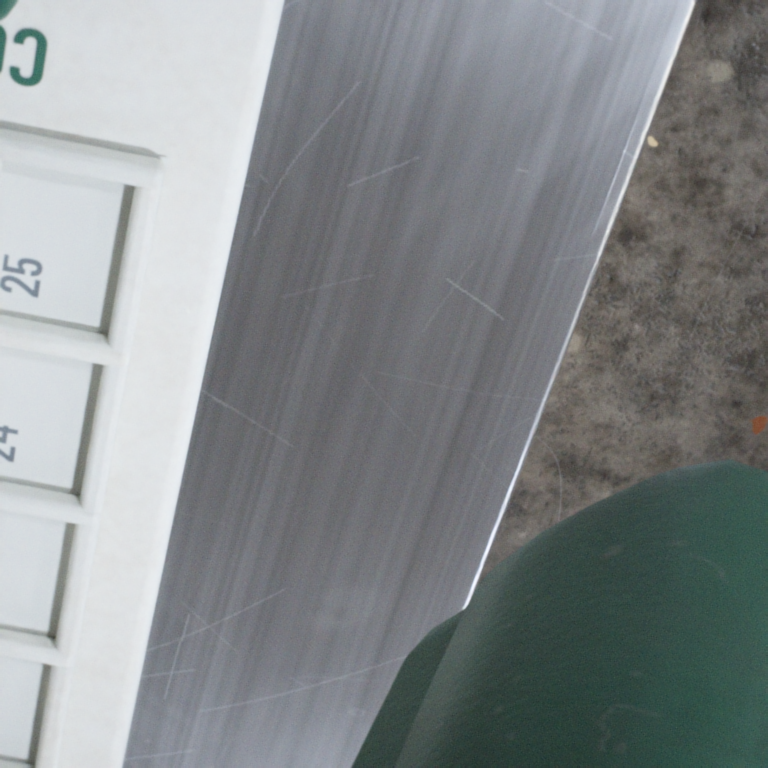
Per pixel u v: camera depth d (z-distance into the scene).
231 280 0.327
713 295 1.405
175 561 0.360
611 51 0.302
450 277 0.326
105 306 0.320
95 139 0.303
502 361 0.335
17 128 0.302
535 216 0.319
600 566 0.053
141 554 0.349
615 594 0.051
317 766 0.390
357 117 0.309
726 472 0.057
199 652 0.373
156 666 0.375
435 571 0.361
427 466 0.347
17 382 0.328
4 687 0.368
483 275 0.325
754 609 0.051
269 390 0.339
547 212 0.318
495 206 0.318
